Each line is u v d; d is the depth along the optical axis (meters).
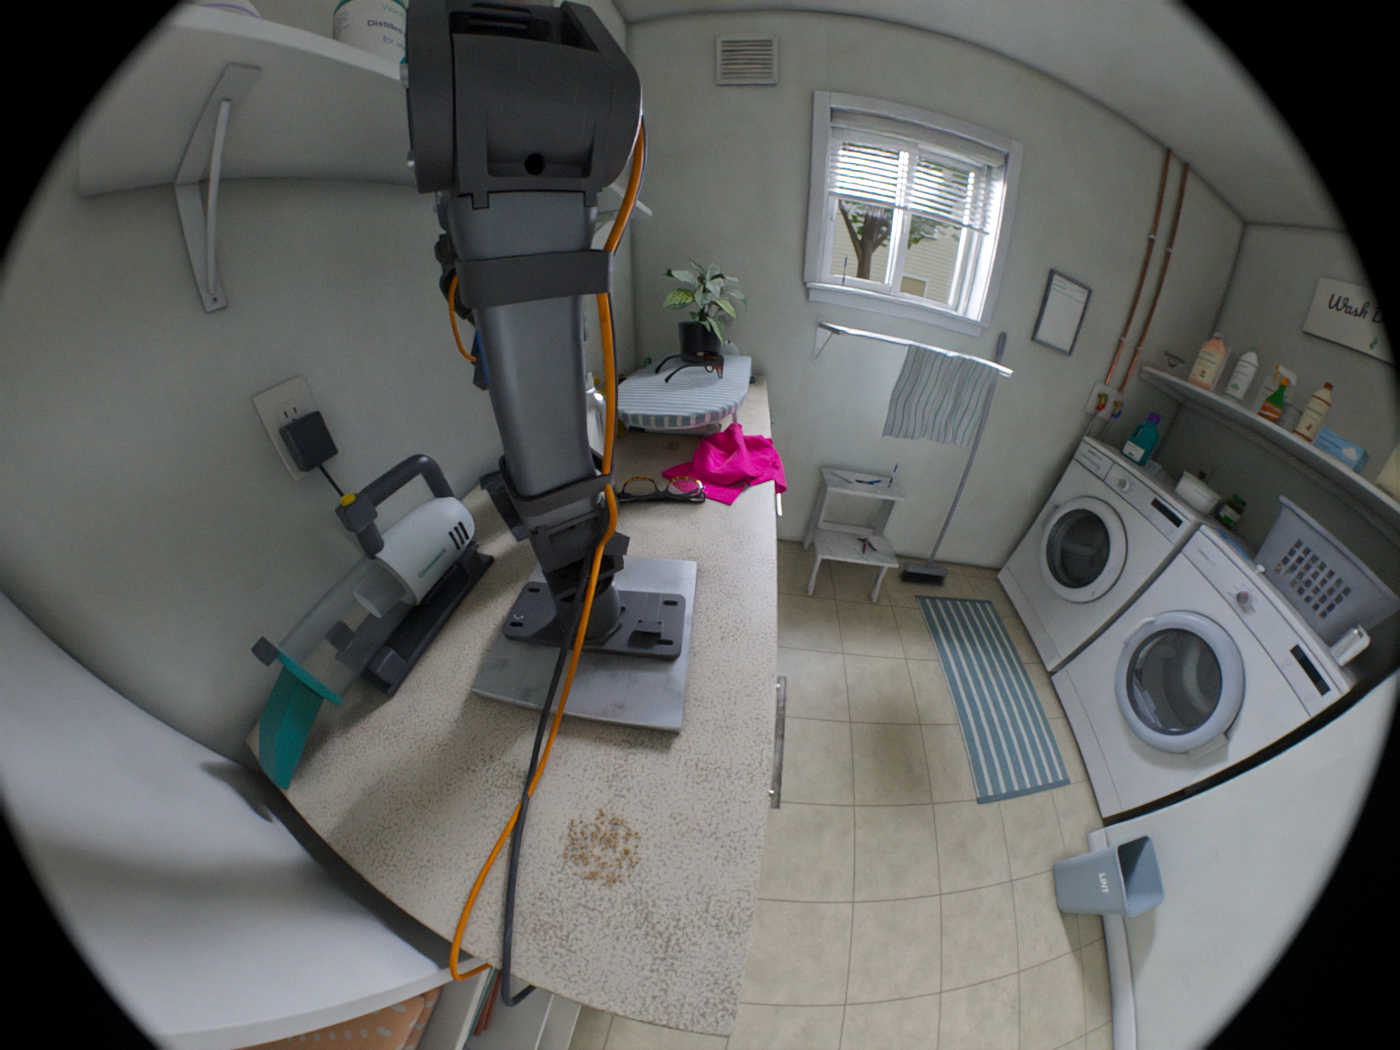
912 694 1.075
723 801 0.207
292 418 0.231
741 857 0.173
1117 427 0.862
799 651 1.275
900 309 0.972
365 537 0.258
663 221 0.961
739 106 0.622
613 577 0.288
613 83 0.059
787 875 0.655
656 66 0.540
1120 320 0.602
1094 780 0.573
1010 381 0.987
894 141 0.623
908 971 0.365
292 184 0.119
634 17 0.383
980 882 0.502
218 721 0.143
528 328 0.125
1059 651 0.966
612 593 0.287
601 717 0.250
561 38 0.059
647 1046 0.284
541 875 0.157
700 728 0.254
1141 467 0.696
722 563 0.412
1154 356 0.587
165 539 0.109
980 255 0.780
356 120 0.096
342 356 0.276
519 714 0.257
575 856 0.171
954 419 0.868
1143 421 0.772
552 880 0.155
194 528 0.139
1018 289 0.755
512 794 0.202
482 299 0.103
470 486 0.577
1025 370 0.933
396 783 0.188
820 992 0.376
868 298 0.983
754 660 0.306
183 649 0.120
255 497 0.205
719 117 0.662
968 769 0.803
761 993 0.396
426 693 0.260
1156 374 0.579
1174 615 0.435
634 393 0.636
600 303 0.133
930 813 0.722
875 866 0.633
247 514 0.197
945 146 0.539
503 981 0.091
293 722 0.161
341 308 0.251
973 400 0.816
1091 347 0.738
